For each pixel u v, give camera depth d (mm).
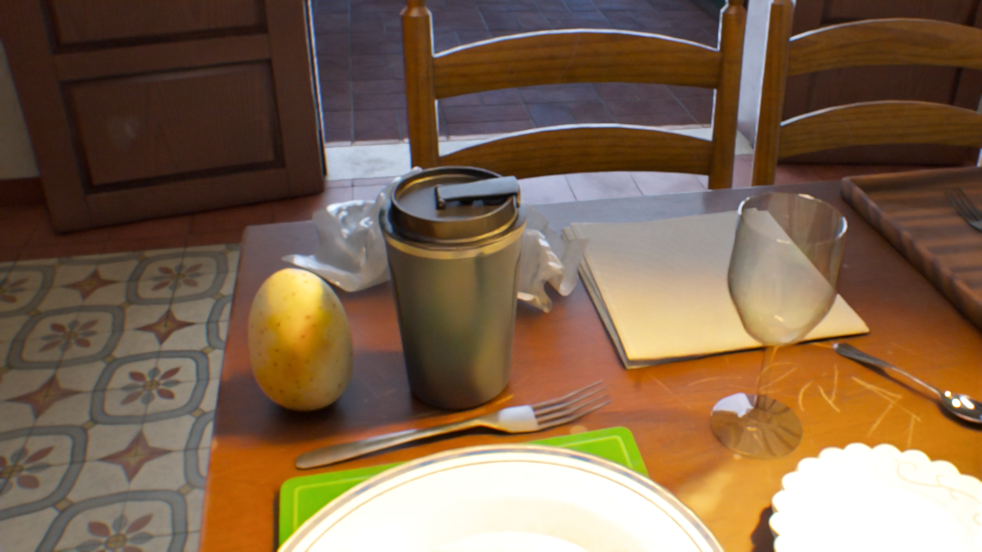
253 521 481
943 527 507
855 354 665
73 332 1747
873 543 495
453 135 2780
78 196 2043
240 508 488
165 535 1334
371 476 513
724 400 611
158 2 1945
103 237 2076
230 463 517
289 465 522
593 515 485
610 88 3279
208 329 1809
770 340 669
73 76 1919
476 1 4157
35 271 1921
